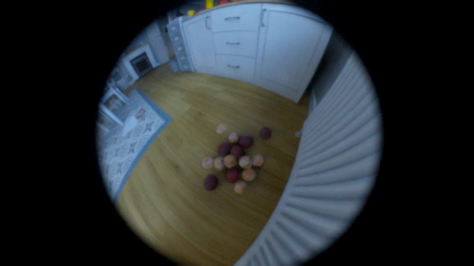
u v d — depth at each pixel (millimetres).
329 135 188
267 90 853
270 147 541
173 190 393
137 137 559
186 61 1014
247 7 264
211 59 826
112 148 470
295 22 249
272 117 664
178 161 484
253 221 334
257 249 141
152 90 994
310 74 481
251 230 308
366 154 60
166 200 356
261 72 713
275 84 731
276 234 150
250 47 553
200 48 737
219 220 335
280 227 156
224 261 198
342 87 156
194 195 394
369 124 61
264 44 485
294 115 685
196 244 245
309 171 211
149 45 1305
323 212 90
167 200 357
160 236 223
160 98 839
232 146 492
